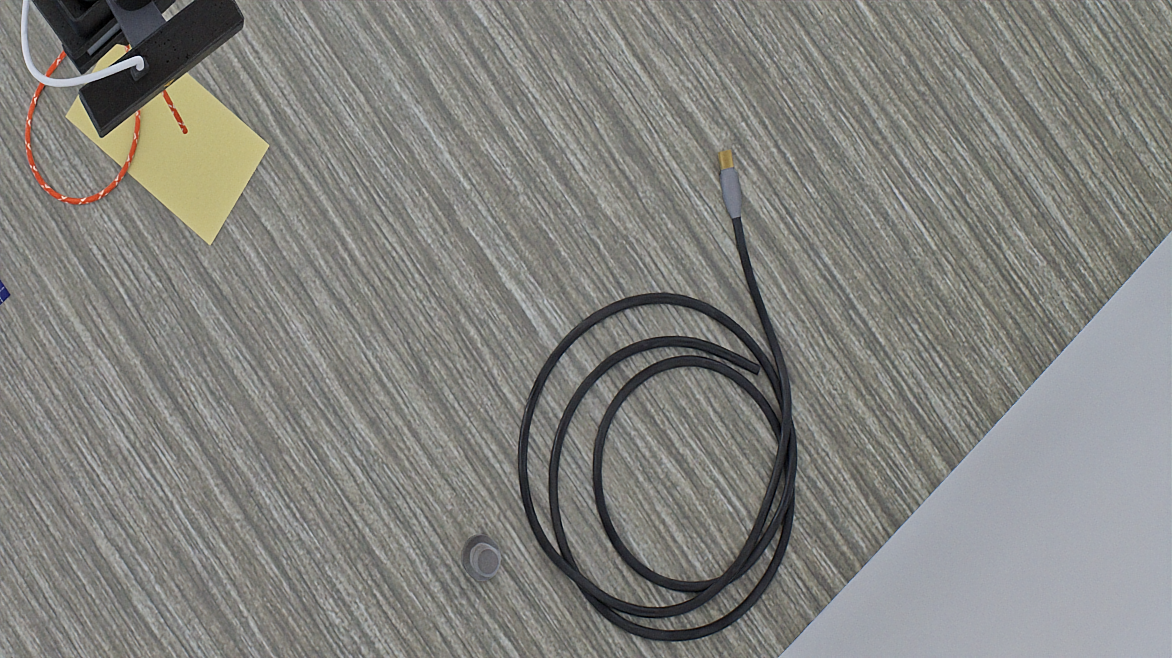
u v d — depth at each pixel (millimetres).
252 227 1736
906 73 1746
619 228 1732
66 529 1704
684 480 1703
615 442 1708
